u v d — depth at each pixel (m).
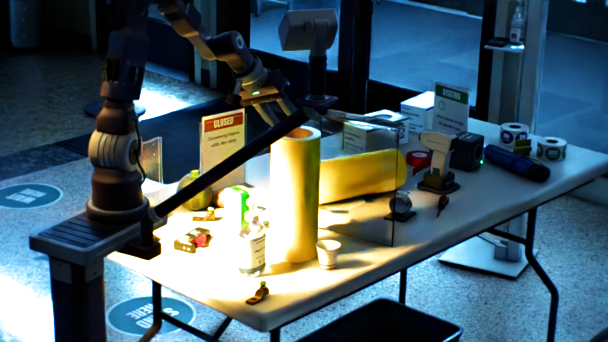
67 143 5.738
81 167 5.438
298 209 2.669
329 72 6.229
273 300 2.526
